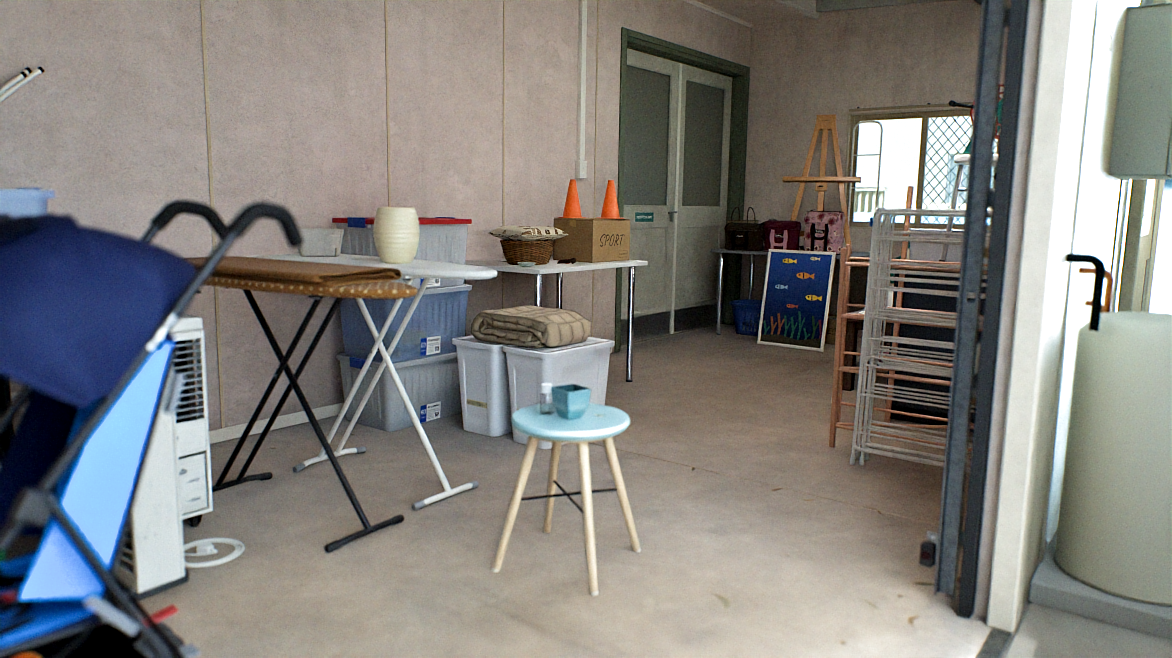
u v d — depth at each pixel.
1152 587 2.131
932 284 4.009
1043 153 1.945
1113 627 2.141
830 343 6.536
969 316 2.174
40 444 1.580
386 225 2.924
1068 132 1.989
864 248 6.795
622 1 5.663
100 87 3.109
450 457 3.471
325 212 3.948
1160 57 2.706
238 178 3.582
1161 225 7.849
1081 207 2.346
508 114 4.881
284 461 3.380
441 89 4.449
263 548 2.535
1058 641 2.066
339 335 4.084
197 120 3.414
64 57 3.004
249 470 3.261
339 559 2.467
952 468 2.241
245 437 2.860
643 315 6.480
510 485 3.139
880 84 6.580
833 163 6.877
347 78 3.970
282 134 3.727
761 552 2.569
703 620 2.141
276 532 2.659
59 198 3.037
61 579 1.308
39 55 2.940
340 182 3.998
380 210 2.942
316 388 4.008
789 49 7.004
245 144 3.592
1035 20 1.969
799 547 2.611
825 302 6.188
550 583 2.334
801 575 2.413
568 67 5.276
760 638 2.056
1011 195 2.040
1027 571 2.219
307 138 3.831
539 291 4.243
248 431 2.846
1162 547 2.111
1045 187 1.950
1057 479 2.540
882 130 6.464
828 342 6.546
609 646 2.007
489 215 4.840
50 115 2.987
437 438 3.746
